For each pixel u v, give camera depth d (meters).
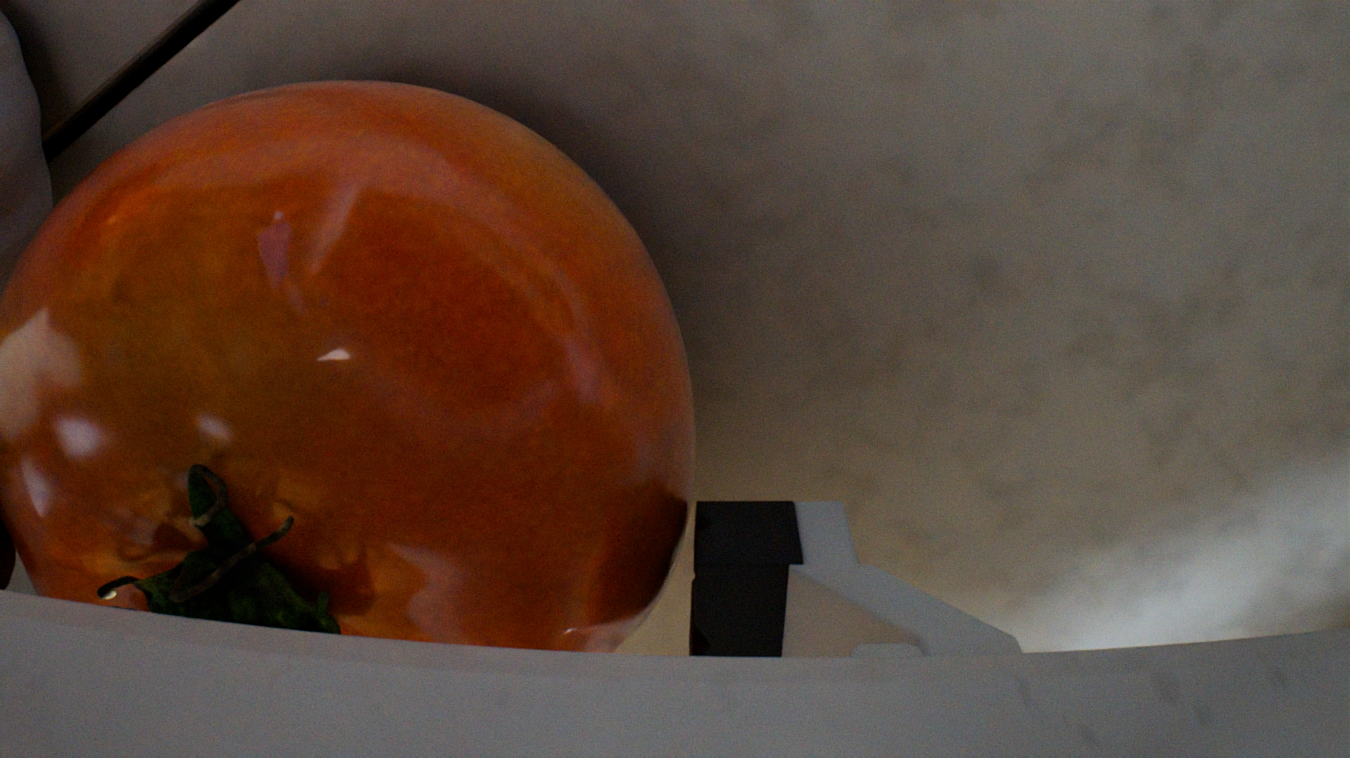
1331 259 0.156
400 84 0.149
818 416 0.177
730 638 0.130
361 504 0.123
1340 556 0.167
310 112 0.138
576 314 0.131
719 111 0.168
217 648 0.093
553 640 0.130
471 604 0.126
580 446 0.127
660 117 0.170
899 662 0.096
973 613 0.181
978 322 0.168
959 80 0.161
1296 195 0.155
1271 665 0.090
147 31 0.183
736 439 0.181
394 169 0.132
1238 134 0.154
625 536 0.132
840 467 0.178
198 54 0.183
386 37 0.176
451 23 0.173
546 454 0.125
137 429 0.127
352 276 0.124
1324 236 0.155
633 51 0.169
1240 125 0.154
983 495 0.175
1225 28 0.151
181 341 0.126
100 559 0.134
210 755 0.081
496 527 0.124
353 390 0.122
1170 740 0.082
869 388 0.174
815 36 0.163
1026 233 0.164
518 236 0.132
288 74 0.180
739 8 0.164
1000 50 0.158
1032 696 0.089
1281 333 0.160
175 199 0.132
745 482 0.182
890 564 0.181
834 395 0.175
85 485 0.132
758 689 0.091
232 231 0.128
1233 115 0.154
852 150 0.166
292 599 0.129
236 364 0.123
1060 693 0.089
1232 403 0.164
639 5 0.167
